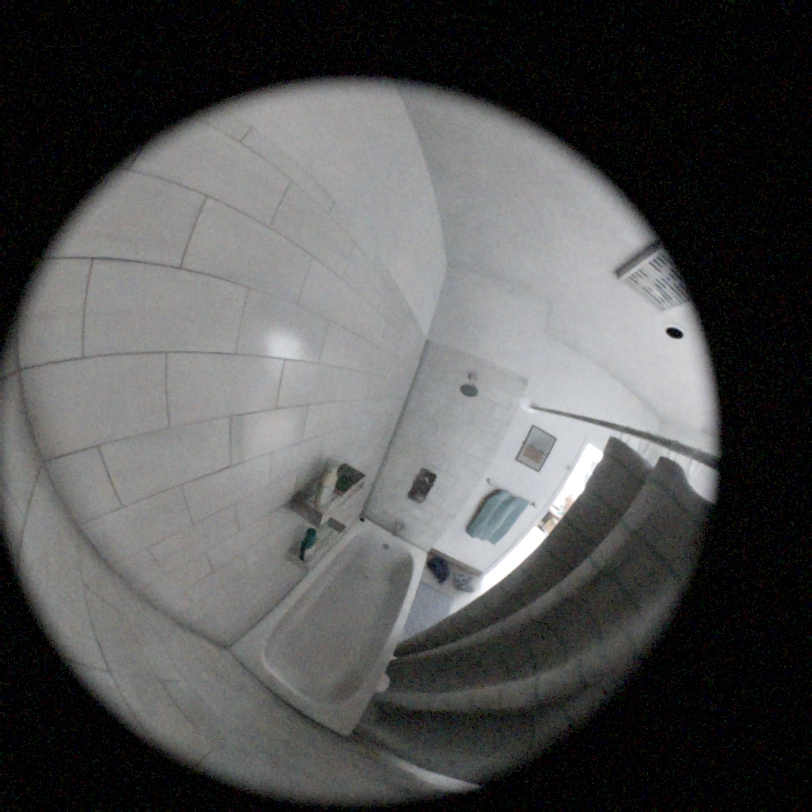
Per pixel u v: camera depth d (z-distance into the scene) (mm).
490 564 1718
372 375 669
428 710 228
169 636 148
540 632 221
